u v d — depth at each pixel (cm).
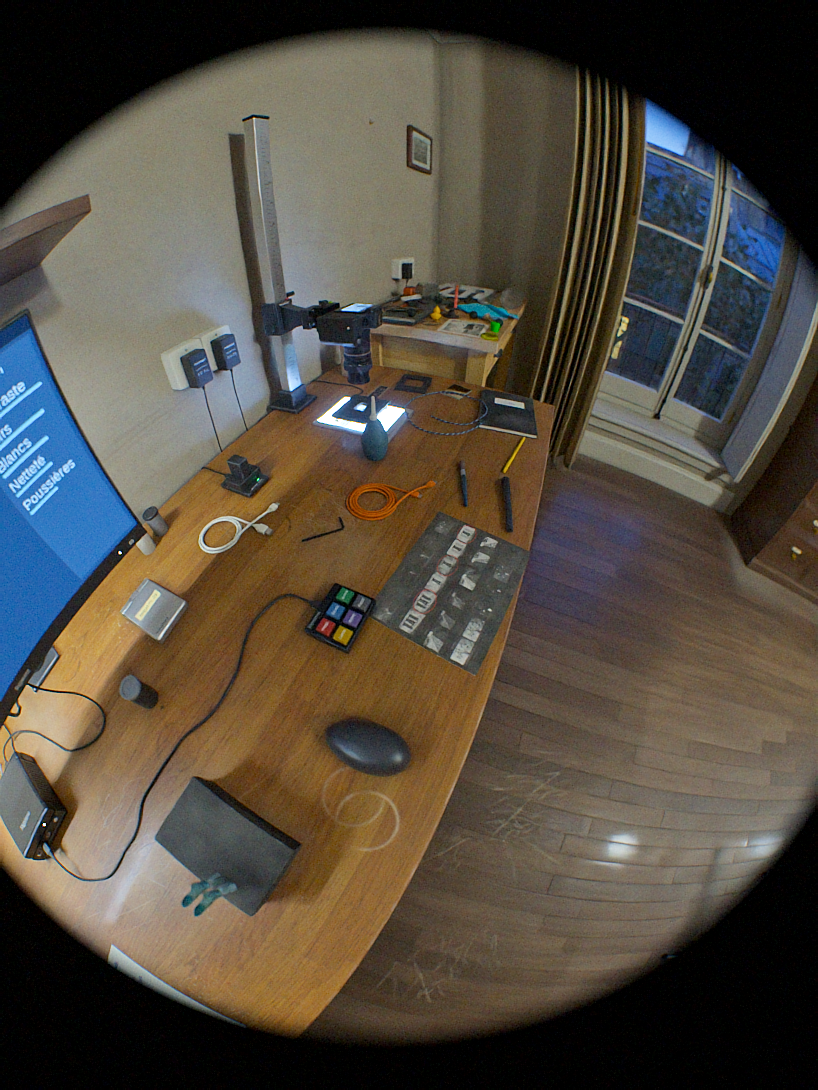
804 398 85.2
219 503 63.4
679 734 88.0
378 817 30.8
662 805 72.4
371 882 25.6
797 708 75.5
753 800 58.4
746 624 112.3
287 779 33.4
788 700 80.4
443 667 42.7
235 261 57.5
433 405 86.2
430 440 75.4
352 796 32.4
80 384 40.2
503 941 51.8
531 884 64.5
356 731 34.7
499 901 62.0
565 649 116.4
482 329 98.6
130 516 36.8
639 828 69.2
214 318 60.7
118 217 29.7
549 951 45.7
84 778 28.9
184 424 65.6
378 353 113.1
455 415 82.9
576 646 116.8
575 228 91.3
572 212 89.3
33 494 23.4
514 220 118.8
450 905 62.8
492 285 150.5
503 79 55.4
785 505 105.8
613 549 146.7
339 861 27.3
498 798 84.8
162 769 32.3
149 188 30.6
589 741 93.3
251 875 22.3
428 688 40.9
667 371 148.8
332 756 35.5
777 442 112.9
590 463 190.4
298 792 32.5
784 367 83.2
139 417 54.4
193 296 53.3
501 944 51.1
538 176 95.4
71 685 37.7
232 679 41.0
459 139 93.3
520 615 126.8
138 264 39.0
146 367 51.4
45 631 27.3
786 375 82.6
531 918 56.1
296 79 31.6
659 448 165.0
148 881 21.7
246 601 49.3
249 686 40.8
